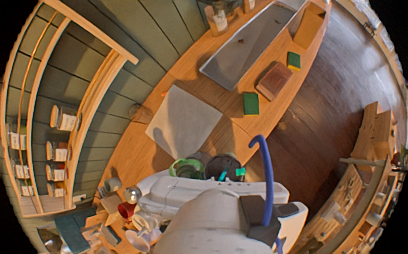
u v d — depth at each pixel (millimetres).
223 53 510
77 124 265
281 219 69
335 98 1044
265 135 438
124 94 453
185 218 74
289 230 68
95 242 559
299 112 1182
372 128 563
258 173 1231
